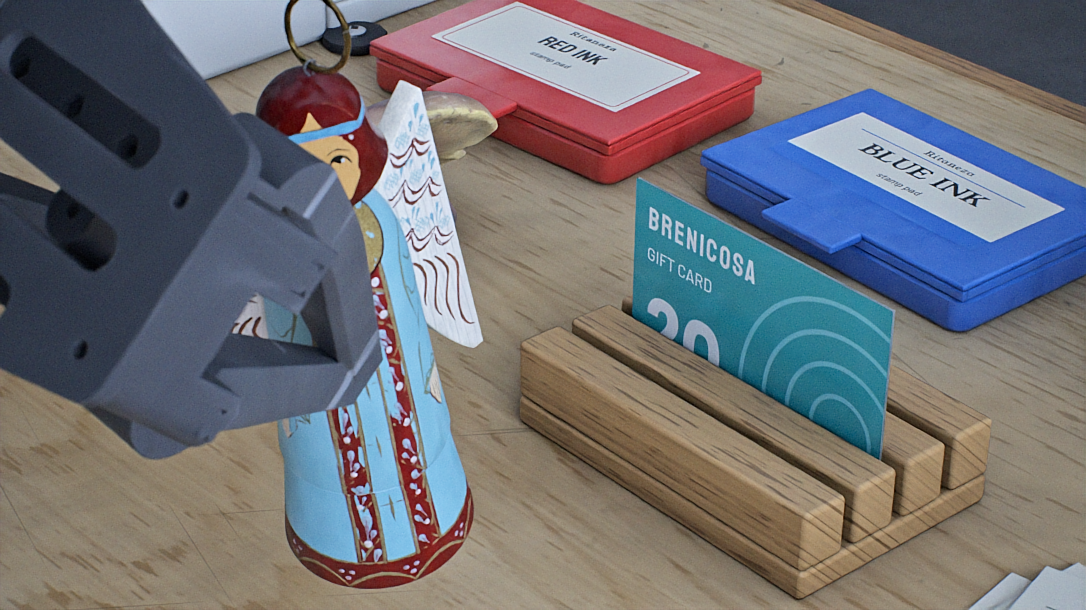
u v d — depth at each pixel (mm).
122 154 365
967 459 589
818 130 740
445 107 687
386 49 789
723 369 610
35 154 350
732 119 775
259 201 344
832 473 569
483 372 650
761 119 785
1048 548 584
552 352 613
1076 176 753
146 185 337
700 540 586
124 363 329
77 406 633
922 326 674
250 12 805
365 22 837
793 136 737
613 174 740
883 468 570
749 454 574
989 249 678
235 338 416
